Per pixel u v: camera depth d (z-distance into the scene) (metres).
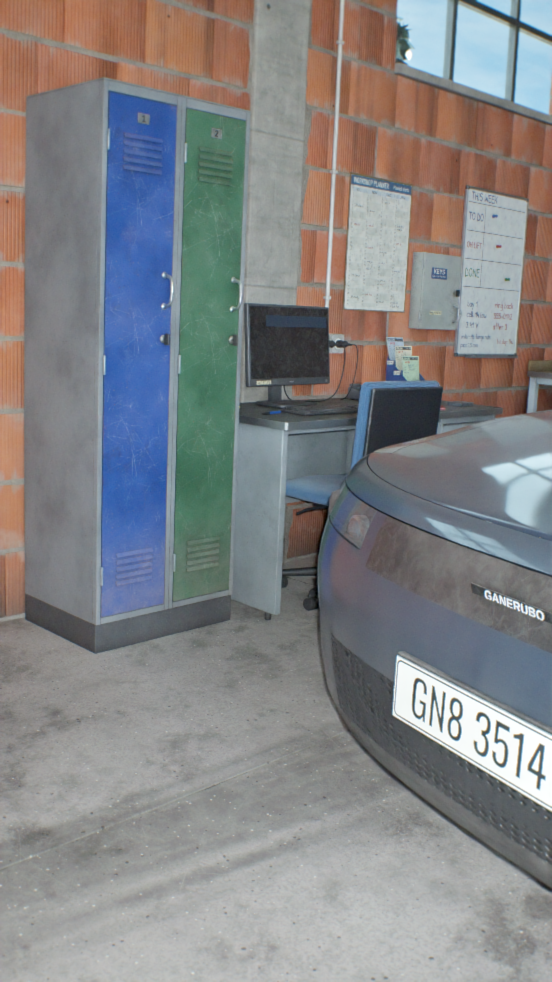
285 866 2.016
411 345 4.875
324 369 4.144
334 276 4.401
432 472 2.005
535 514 1.669
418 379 4.681
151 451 3.221
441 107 4.744
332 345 4.306
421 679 1.680
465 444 2.164
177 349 3.229
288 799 2.299
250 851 2.067
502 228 5.247
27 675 2.985
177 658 3.194
